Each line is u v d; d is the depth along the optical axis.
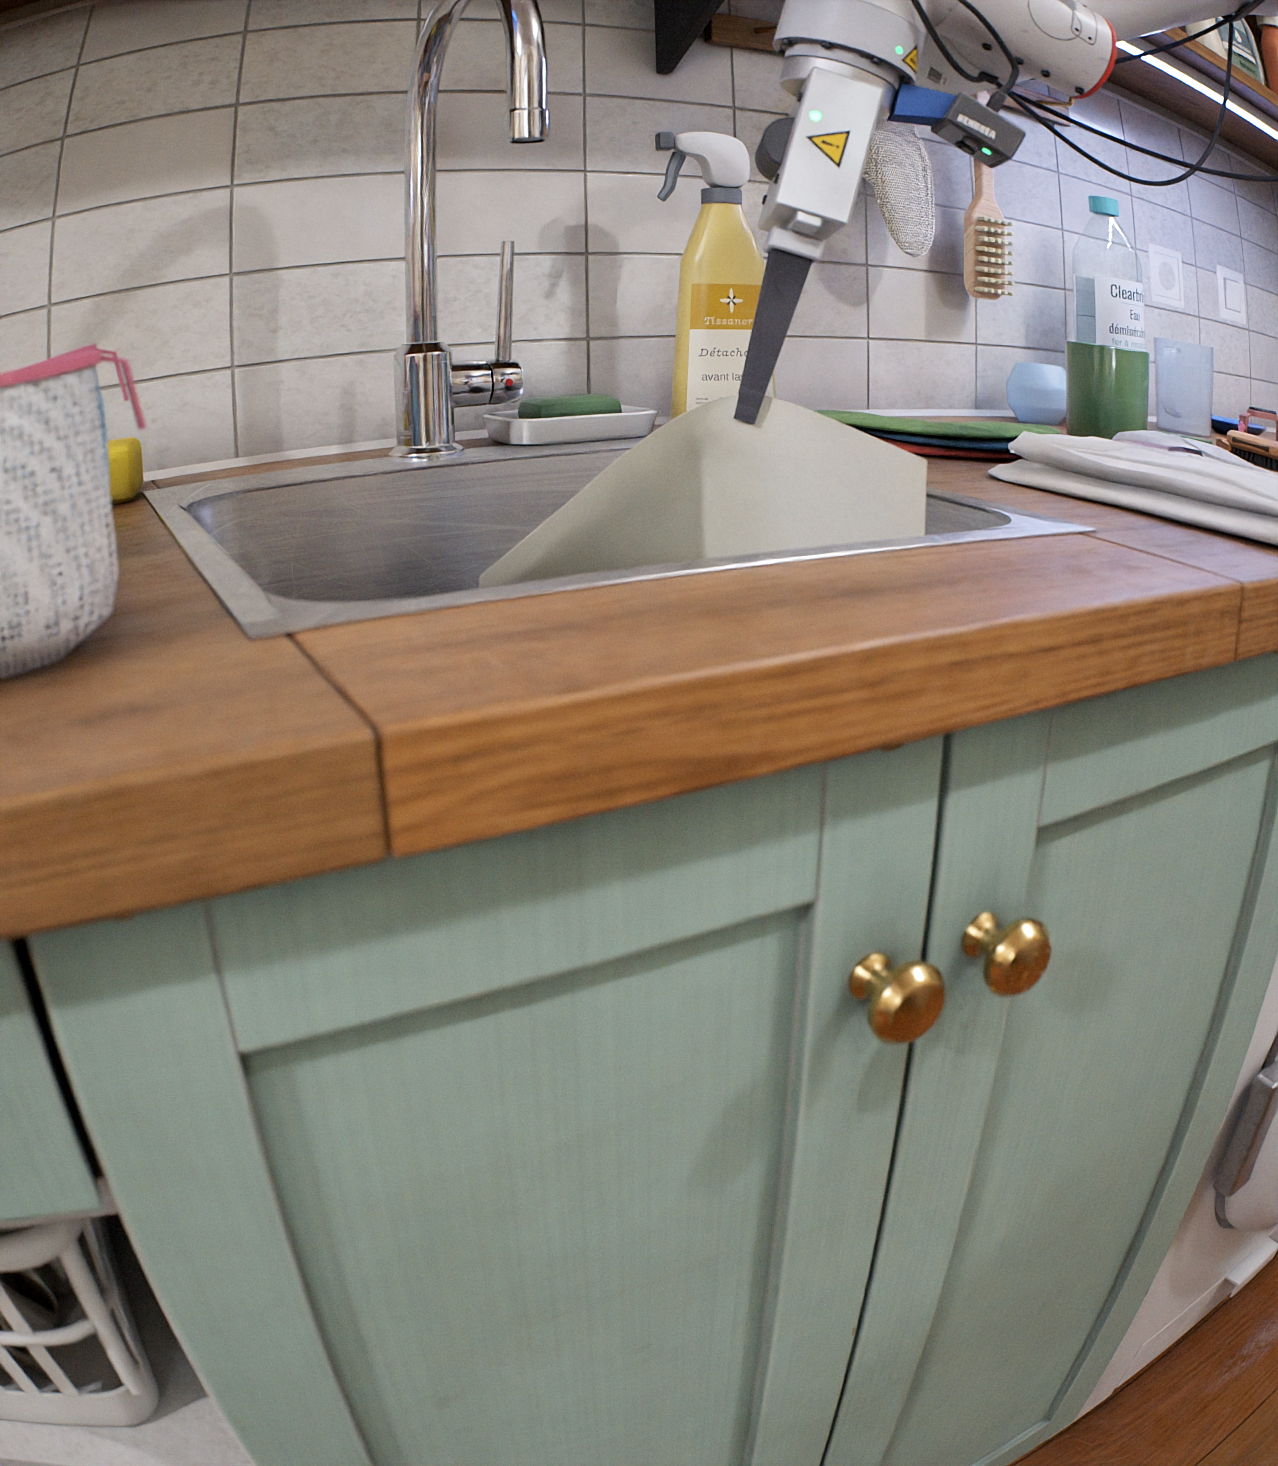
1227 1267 0.949
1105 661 0.421
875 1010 0.412
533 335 0.925
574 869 0.362
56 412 0.331
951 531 0.622
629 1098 0.416
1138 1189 0.668
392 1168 0.377
